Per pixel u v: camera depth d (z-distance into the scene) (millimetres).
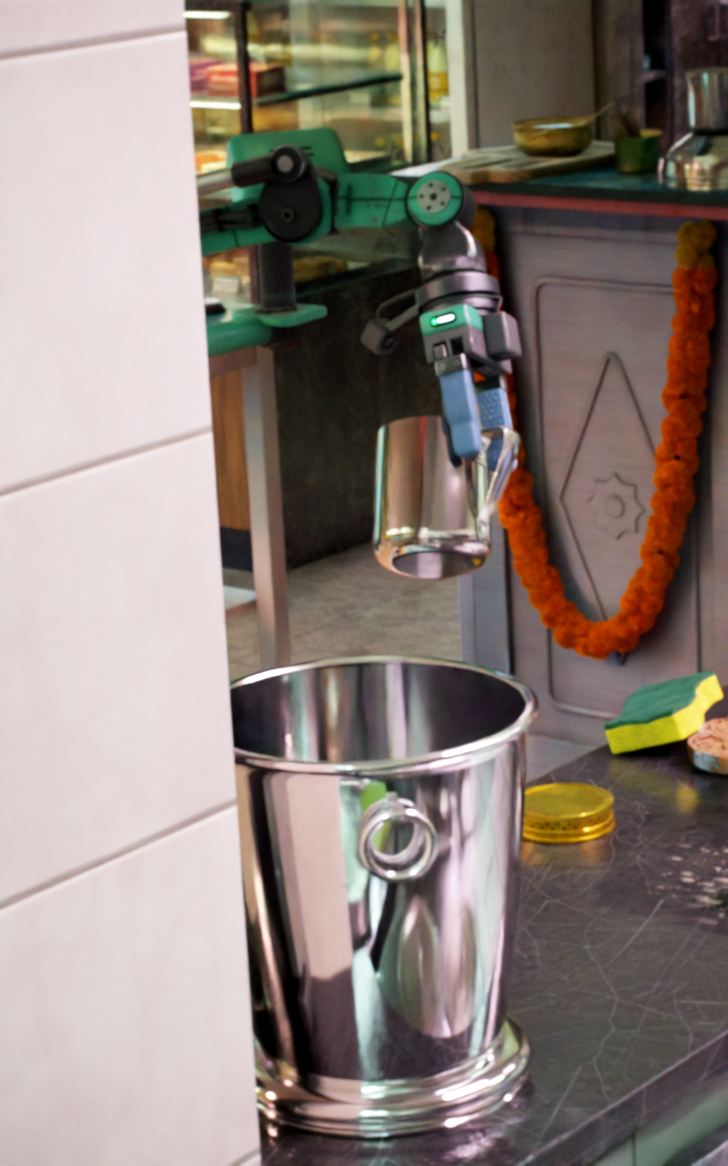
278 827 1767
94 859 1512
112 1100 1547
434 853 1750
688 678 2516
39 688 1466
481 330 2103
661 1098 1883
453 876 1779
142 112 1468
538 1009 1983
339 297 6977
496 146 8570
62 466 1458
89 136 1442
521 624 5369
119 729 1514
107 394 1475
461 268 2110
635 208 4798
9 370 1422
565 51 8765
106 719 1505
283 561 5193
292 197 2132
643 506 5142
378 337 2150
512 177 4911
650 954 2062
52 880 1490
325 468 7020
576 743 5349
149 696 1528
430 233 2124
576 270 5110
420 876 1769
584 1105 1842
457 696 1914
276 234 2143
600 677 5288
